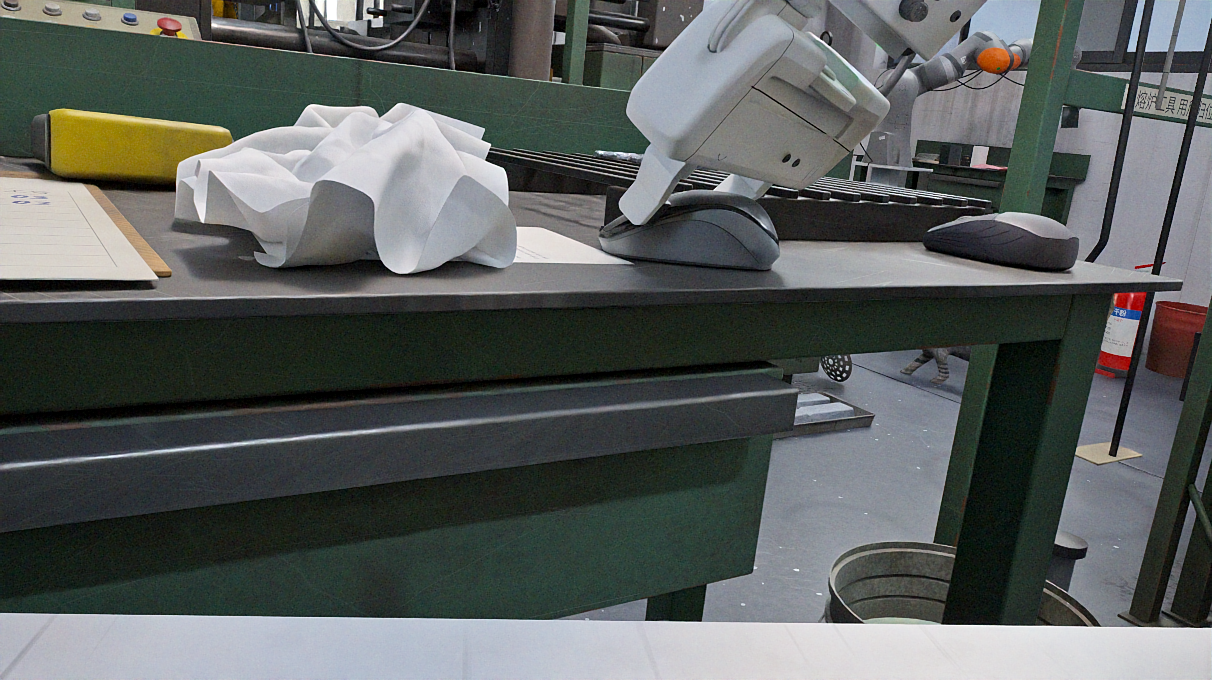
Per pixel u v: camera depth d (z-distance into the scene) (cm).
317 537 38.6
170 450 31.9
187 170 46.1
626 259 48.5
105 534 34.1
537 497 43.9
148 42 71.1
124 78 70.9
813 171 54.7
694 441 44.5
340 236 37.3
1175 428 323.4
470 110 86.0
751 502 51.7
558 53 258.1
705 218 47.6
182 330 33.7
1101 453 149.3
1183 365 402.0
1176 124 430.7
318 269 37.6
